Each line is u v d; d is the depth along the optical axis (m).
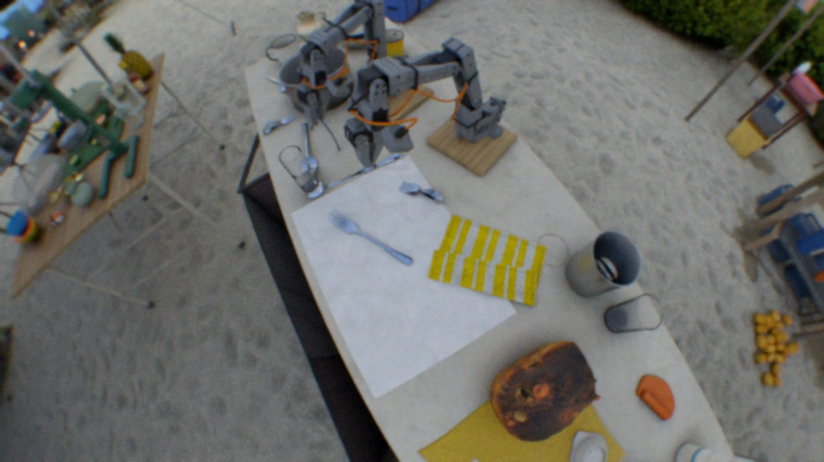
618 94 1.840
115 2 4.241
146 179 0.646
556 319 0.473
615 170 1.533
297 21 2.185
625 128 1.688
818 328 1.035
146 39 2.449
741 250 1.369
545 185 0.574
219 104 1.710
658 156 1.612
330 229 0.522
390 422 0.406
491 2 2.361
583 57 2.014
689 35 2.417
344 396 0.715
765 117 1.457
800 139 2.060
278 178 0.566
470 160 0.572
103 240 1.273
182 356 1.067
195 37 2.247
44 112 0.318
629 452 0.384
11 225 0.437
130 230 1.305
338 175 0.569
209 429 0.957
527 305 0.481
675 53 2.320
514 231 0.532
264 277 1.233
